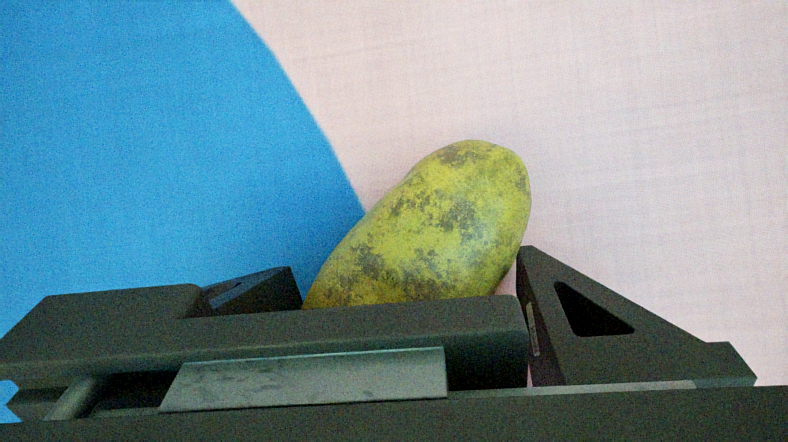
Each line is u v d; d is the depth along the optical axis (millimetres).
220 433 51
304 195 138
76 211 147
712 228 125
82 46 147
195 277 143
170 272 144
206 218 142
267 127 140
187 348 64
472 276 101
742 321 124
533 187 130
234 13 141
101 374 69
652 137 127
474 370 63
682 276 126
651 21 127
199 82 142
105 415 65
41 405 72
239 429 51
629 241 128
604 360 80
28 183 149
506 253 104
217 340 64
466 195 102
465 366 63
